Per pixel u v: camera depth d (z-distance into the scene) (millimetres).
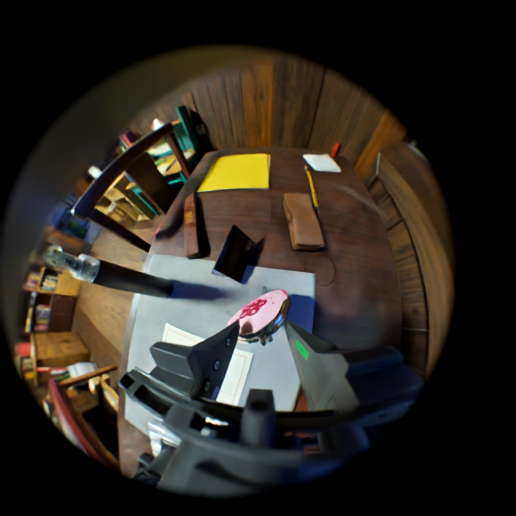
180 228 313
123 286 143
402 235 145
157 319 243
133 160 227
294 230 206
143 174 282
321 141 474
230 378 174
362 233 198
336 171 269
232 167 357
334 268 196
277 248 236
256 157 357
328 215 232
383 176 160
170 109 559
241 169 342
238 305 217
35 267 911
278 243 239
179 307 240
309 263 212
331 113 286
